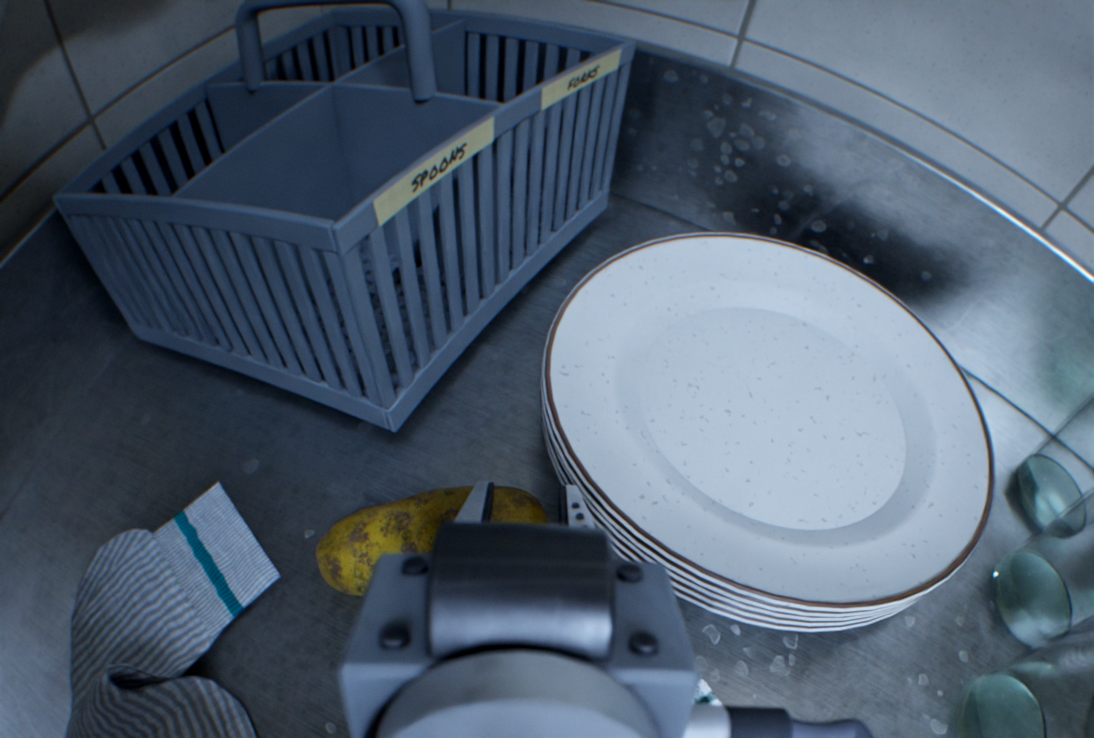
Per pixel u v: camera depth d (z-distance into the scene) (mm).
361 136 195
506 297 284
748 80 220
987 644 318
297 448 266
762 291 287
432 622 107
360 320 192
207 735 234
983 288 288
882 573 260
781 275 286
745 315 290
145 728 220
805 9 172
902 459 290
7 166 101
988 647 317
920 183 243
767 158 267
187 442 255
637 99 250
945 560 266
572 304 253
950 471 281
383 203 154
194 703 232
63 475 236
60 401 228
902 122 220
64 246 163
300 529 261
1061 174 202
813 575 254
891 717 299
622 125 272
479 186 198
